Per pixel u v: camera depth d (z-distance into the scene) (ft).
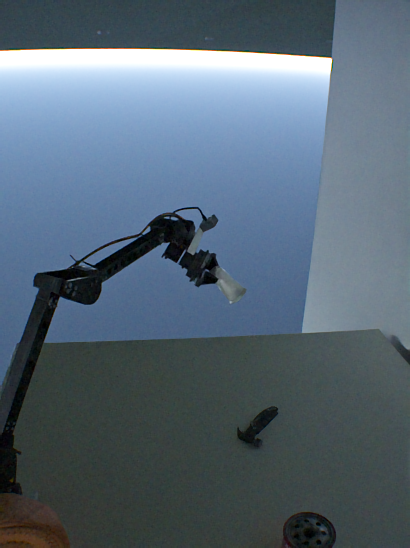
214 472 3.781
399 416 4.433
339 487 3.652
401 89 5.369
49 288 3.256
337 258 7.370
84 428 4.173
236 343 5.544
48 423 4.199
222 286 4.846
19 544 2.513
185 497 3.538
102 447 3.976
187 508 3.444
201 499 3.527
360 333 5.818
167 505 3.462
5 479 3.019
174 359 5.211
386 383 4.908
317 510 3.447
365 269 6.496
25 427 4.130
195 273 4.730
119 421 4.283
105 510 3.386
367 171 6.315
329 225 7.615
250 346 5.496
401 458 3.932
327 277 7.767
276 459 3.927
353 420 4.383
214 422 4.327
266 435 4.189
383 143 5.865
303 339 5.664
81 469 3.736
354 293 6.843
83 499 3.464
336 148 7.218
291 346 5.520
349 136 6.769
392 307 5.832
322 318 8.016
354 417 4.422
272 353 5.379
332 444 4.095
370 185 6.257
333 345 5.560
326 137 7.555
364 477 3.745
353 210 6.777
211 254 4.938
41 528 2.543
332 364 5.210
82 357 5.166
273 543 3.182
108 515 3.347
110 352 5.279
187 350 5.379
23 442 3.960
